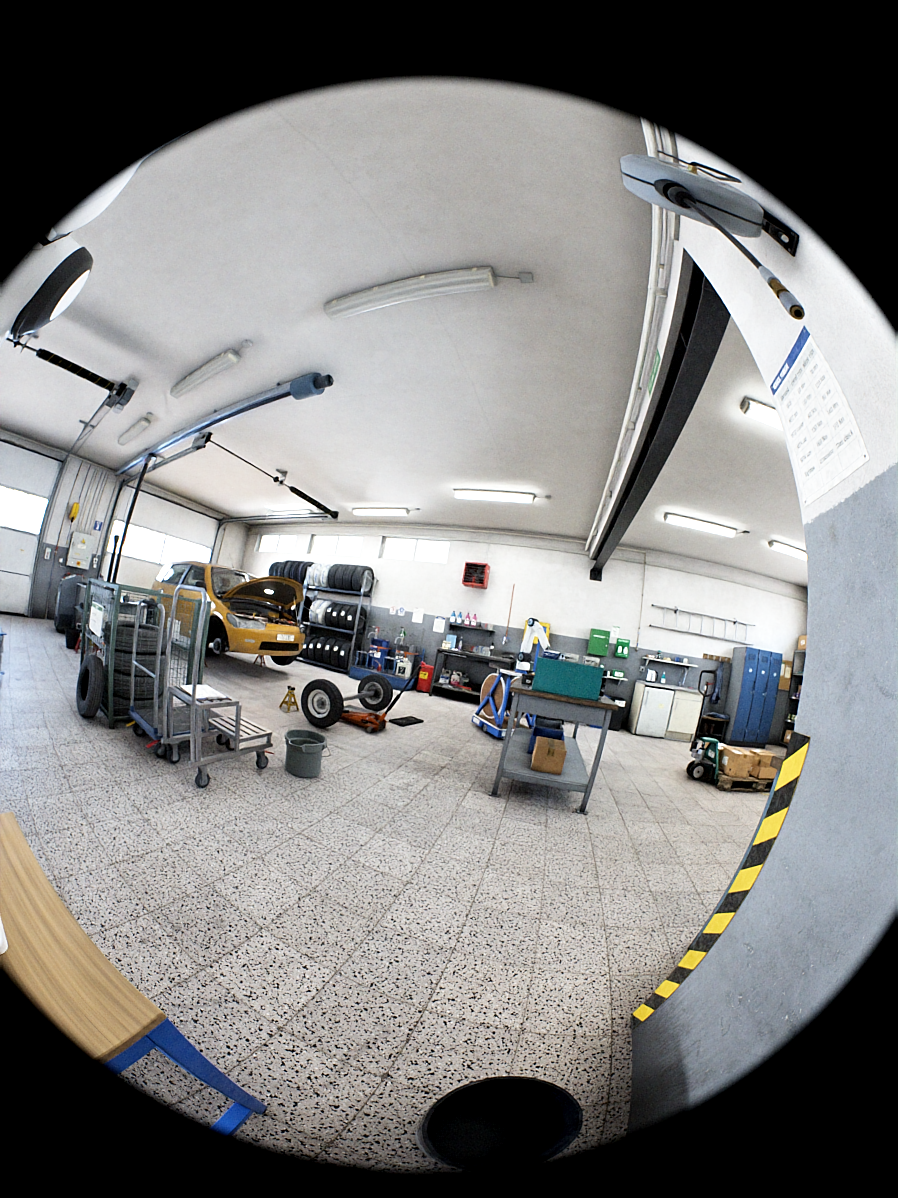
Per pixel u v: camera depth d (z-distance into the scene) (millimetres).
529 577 6199
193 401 2808
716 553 4528
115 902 497
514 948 832
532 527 5947
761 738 3926
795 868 241
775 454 1779
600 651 5524
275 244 999
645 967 609
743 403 1475
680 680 5021
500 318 1692
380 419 3323
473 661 6423
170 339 1686
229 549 8337
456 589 6651
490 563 6467
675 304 854
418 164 481
